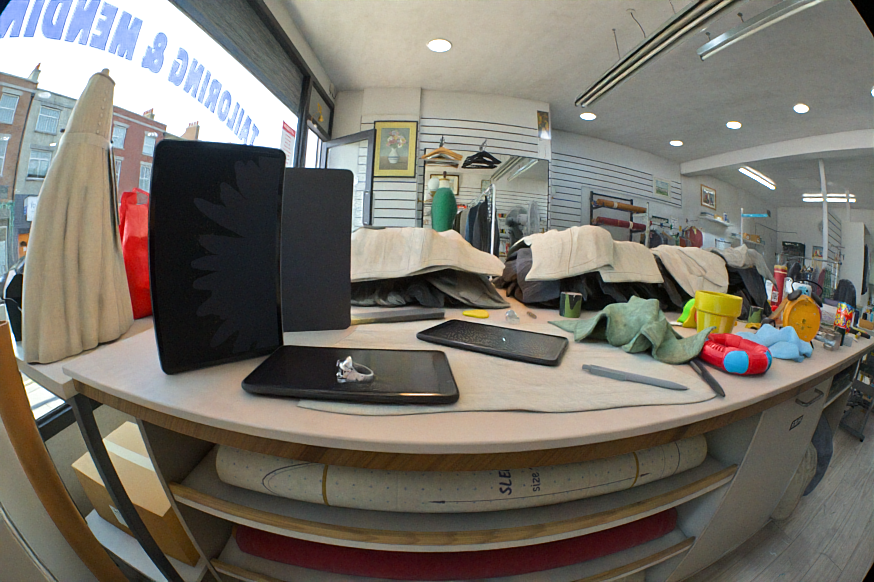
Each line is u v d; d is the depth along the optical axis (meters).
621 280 0.662
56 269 0.262
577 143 4.121
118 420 0.721
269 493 0.407
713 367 0.332
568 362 0.382
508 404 0.272
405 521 0.415
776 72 0.972
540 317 0.645
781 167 2.482
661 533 0.463
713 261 0.751
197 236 0.273
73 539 0.160
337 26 1.902
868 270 1.232
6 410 0.116
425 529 0.400
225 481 0.402
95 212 0.336
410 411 0.260
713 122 2.384
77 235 0.303
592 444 0.237
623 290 0.732
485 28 1.948
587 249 0.707
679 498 0.380
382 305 0.686
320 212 0.455
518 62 2.438
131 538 0.412
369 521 0.408
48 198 0.233
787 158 1.900
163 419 0.227
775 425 0.371
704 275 0.737
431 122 3.299
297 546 0.455
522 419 0.251
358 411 0.253
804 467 0.432
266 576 0.404
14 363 0.150
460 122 3.304
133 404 0.224
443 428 0.237
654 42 1.170
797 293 0.380
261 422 0.219
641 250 0.730
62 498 0.176
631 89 2.423
